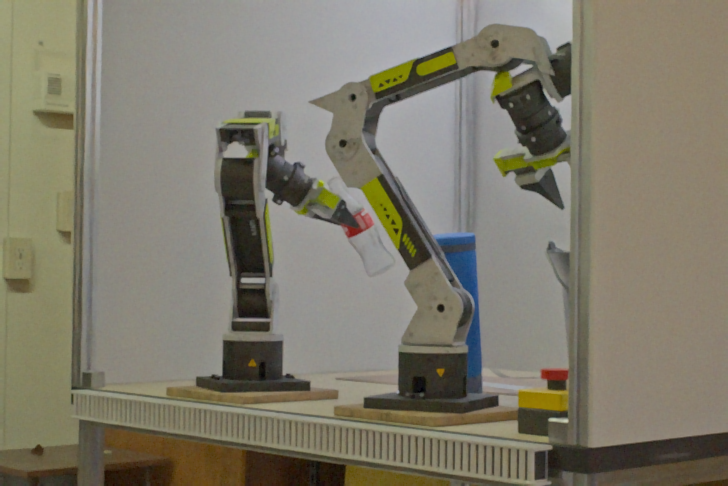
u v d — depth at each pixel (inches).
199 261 102.04
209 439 84.56
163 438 158.13
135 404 87.50
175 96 100.72
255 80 105.69
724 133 71.63
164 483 157.23
